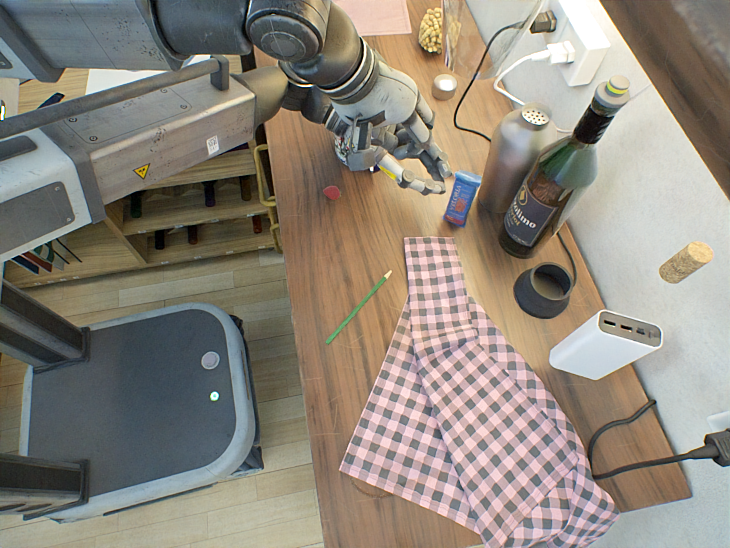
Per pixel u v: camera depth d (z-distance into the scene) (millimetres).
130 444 1205
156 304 1657
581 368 647
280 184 815
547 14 699
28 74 439
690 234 559
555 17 694
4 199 420
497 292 727
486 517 579
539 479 607
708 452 490
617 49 627
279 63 656
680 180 560
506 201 755
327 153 846
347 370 671
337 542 577
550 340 693
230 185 1512
